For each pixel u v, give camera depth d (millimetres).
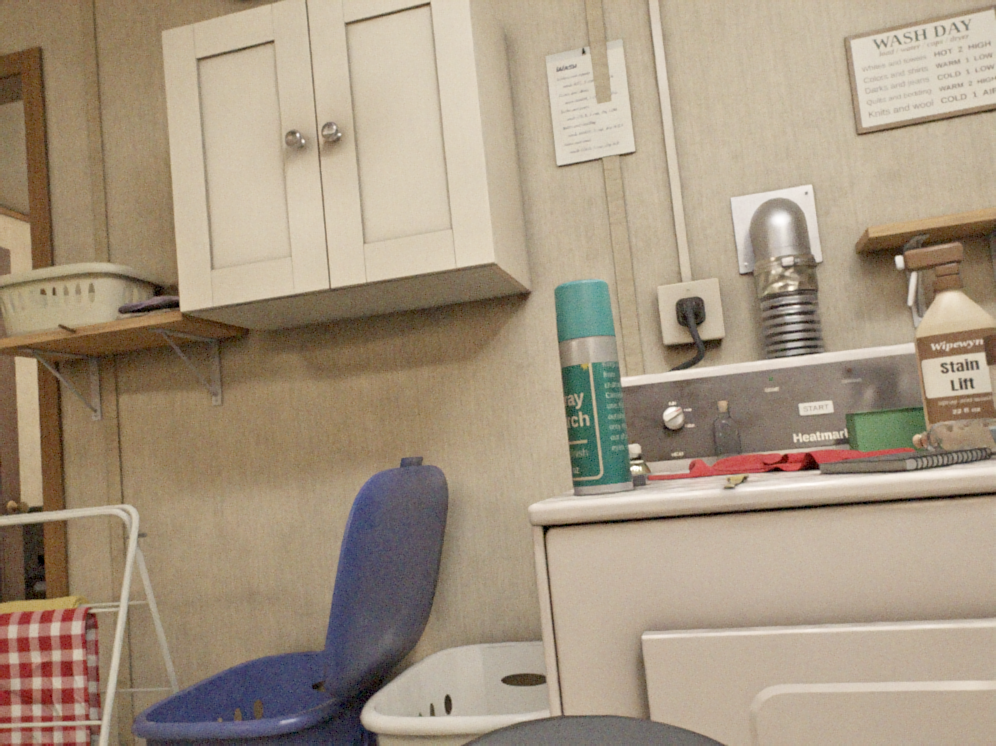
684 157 1642
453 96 1453
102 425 1947
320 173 1513
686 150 1642
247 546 1829
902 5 1558
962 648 685
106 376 1947
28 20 2084
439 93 1469
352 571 1268
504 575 1677
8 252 3412
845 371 1318
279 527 1813
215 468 1863
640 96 1673
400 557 1453
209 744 1308
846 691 702
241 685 1682
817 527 742
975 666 682
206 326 1721
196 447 1879
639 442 1371
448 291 1610
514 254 1574
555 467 1665
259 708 1795
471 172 1434
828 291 1555
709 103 1636
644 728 249
